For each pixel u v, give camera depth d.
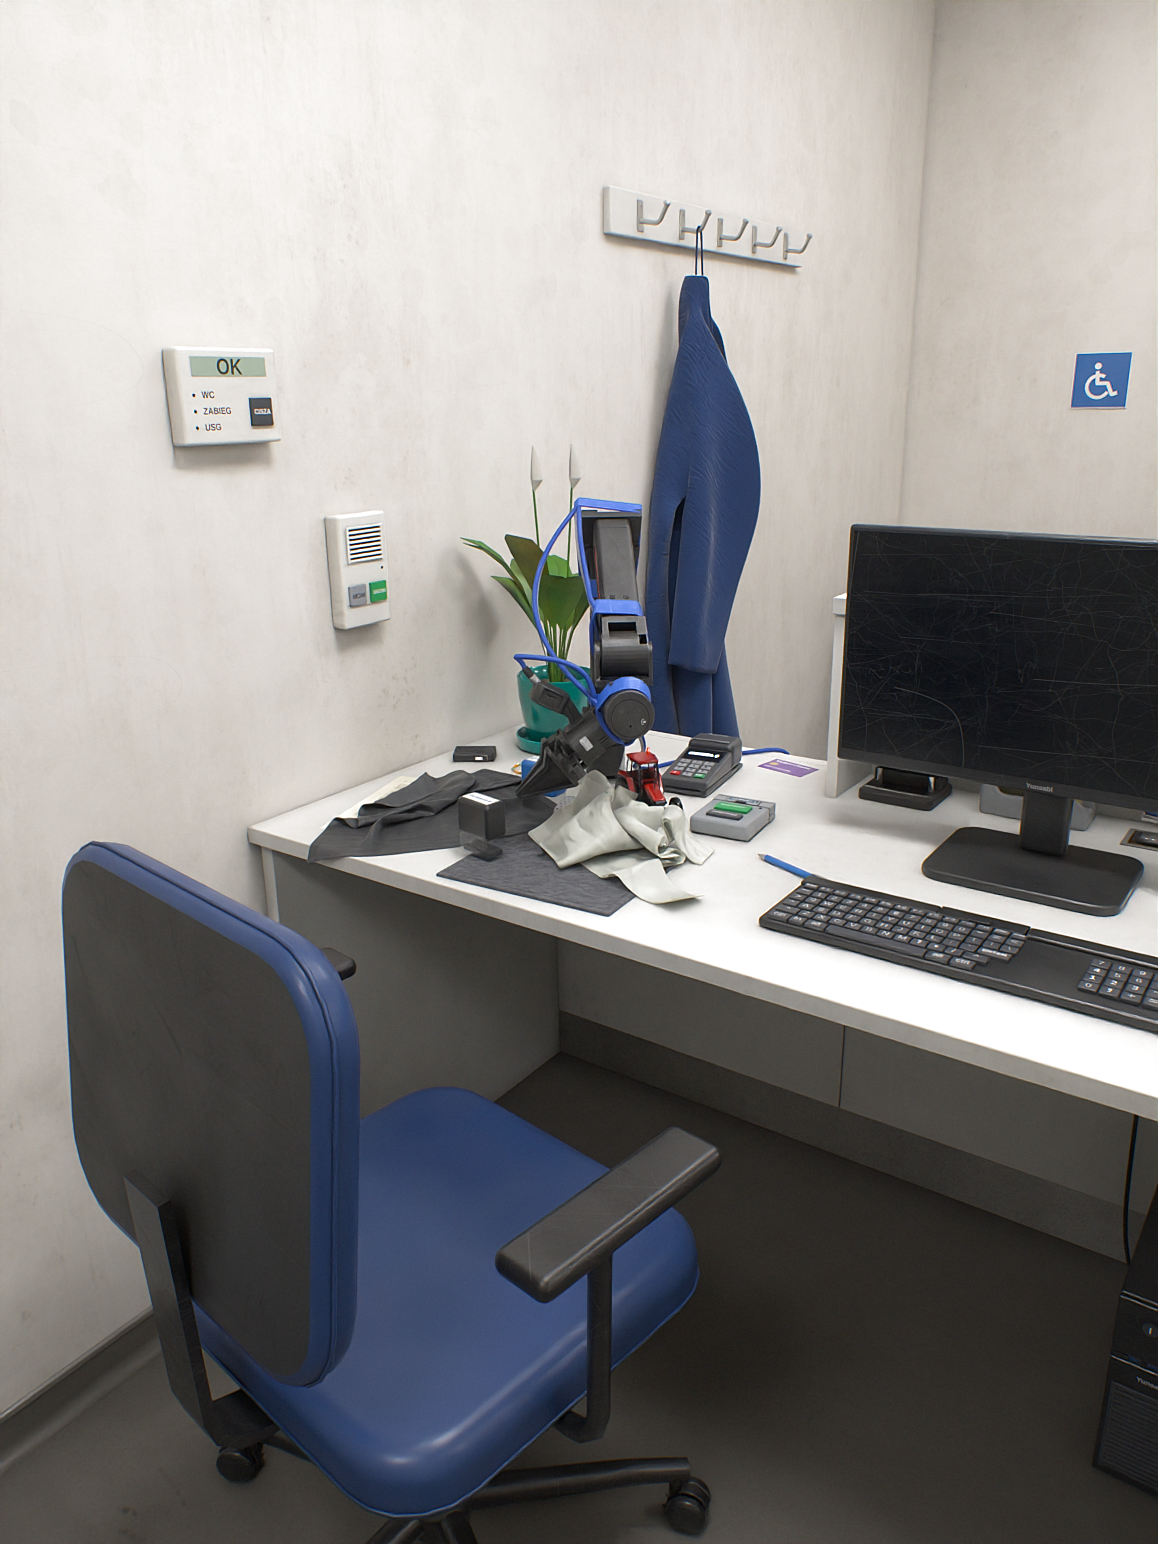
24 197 1.283
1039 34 3.100
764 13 2.491
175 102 1.411
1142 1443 1.438
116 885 1.000
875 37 2.949
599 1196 0.998
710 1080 2.244
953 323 3.416
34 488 1.348
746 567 2.856
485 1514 1.447
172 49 1.397
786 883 1.466
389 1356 1.085
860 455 3.321
